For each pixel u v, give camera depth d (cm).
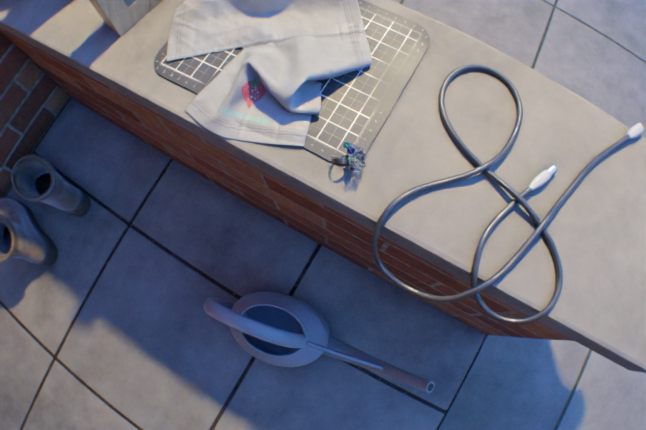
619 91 109.4
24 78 90.9
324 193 42.0
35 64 91.3
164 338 91.6
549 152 42.9
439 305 86.7
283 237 98.2
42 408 85.7
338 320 92.7
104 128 107.4
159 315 93.1
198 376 89.1
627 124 106.2
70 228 99.4
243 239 98.1
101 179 103.1
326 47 45.3
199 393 88.0
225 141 44.0
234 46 46.6
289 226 97.6
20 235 83.7
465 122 43.9
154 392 87.9
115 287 95.0
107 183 102.7
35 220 98.7
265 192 74.8
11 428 83.6
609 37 115.5
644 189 41.6
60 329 91.8
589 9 118.9
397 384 88.4
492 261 39.7
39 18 50.5
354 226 61.3
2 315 92.5
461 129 43.7
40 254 90.0
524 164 42.5
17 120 95.3
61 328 91.9
